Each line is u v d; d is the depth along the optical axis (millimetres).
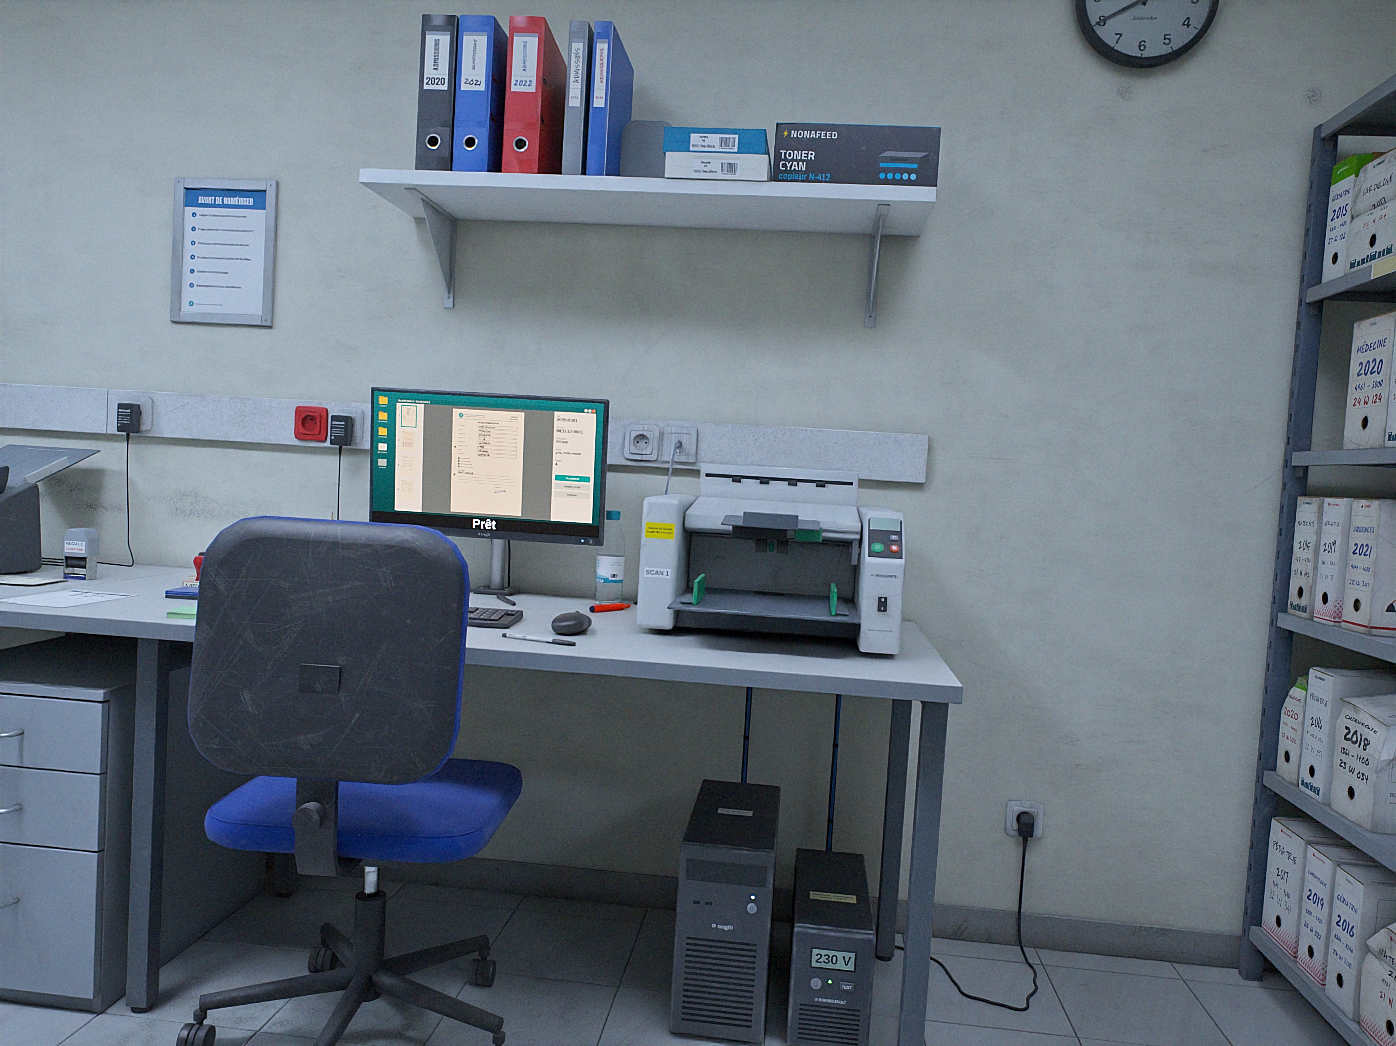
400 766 1562
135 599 2030
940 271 2373
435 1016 1964
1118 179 2324
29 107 2580
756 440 2412
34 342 2607
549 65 2214
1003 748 2407
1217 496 2333
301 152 2514
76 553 2245
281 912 2361
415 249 2496
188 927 2170
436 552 1580
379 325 2514
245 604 1581
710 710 2473
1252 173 2295
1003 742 2406
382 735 1565
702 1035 1926
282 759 1567
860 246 2388
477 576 2517
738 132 2107
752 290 2418
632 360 2454
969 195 2358
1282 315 2302
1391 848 1808
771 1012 2052
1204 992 2245
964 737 2415
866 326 2390
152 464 2589
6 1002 1922
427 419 2312
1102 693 2378
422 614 1573
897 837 2281
